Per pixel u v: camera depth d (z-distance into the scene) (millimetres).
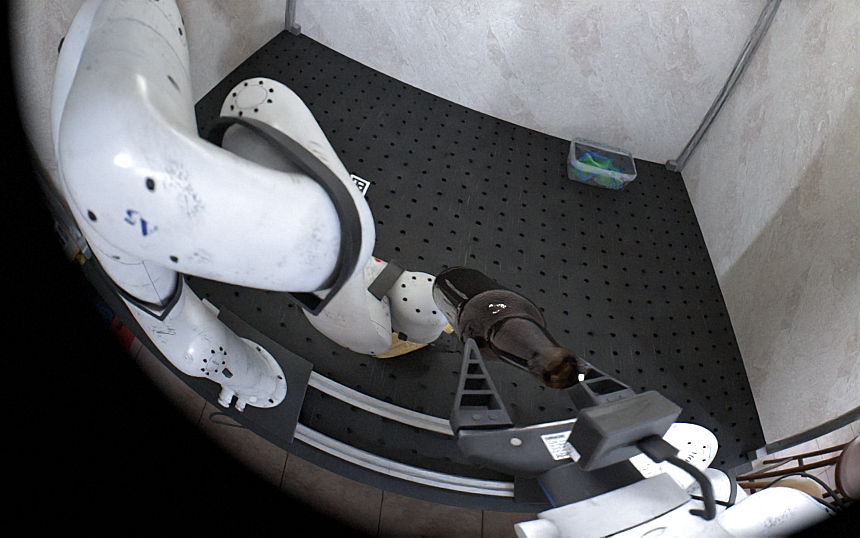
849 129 629
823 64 787
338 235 132
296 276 105
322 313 181
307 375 211
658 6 1064
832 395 239
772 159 834
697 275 787
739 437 279
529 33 1074
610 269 751
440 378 355
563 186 984
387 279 300
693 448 138
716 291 738
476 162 941
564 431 101
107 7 61
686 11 1072
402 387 303
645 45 1098
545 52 1093
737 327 604
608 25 1075
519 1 1044
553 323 562
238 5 712
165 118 63
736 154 987
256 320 252
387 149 835
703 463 117
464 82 1115
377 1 1028
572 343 523
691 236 933
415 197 743
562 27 1072
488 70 1105
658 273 771
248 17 775
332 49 1068
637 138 1201
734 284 714
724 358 518
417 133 940
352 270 132
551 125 1172
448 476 144
